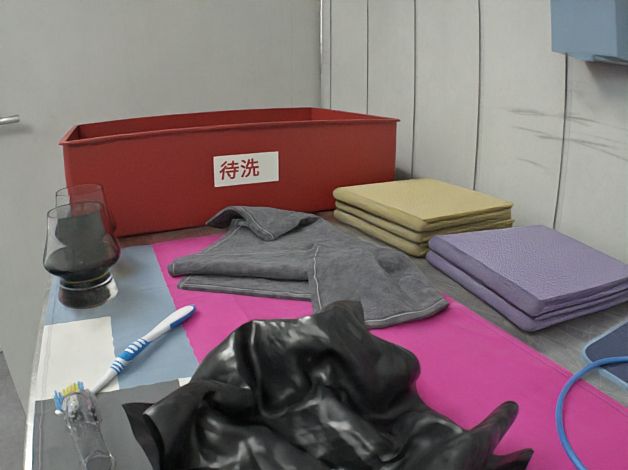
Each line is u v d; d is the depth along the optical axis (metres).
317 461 0.224
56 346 0.368
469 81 0.767
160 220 0.667
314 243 0.556
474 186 0.809
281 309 0.453
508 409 0.238
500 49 0.682
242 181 0.702
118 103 1.065
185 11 1.064
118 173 0.621
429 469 0.196
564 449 0.247
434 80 0.854
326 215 0.760
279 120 1.067
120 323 0.416
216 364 0.267
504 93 0.697
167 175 0.652
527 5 0.604
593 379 0.319
